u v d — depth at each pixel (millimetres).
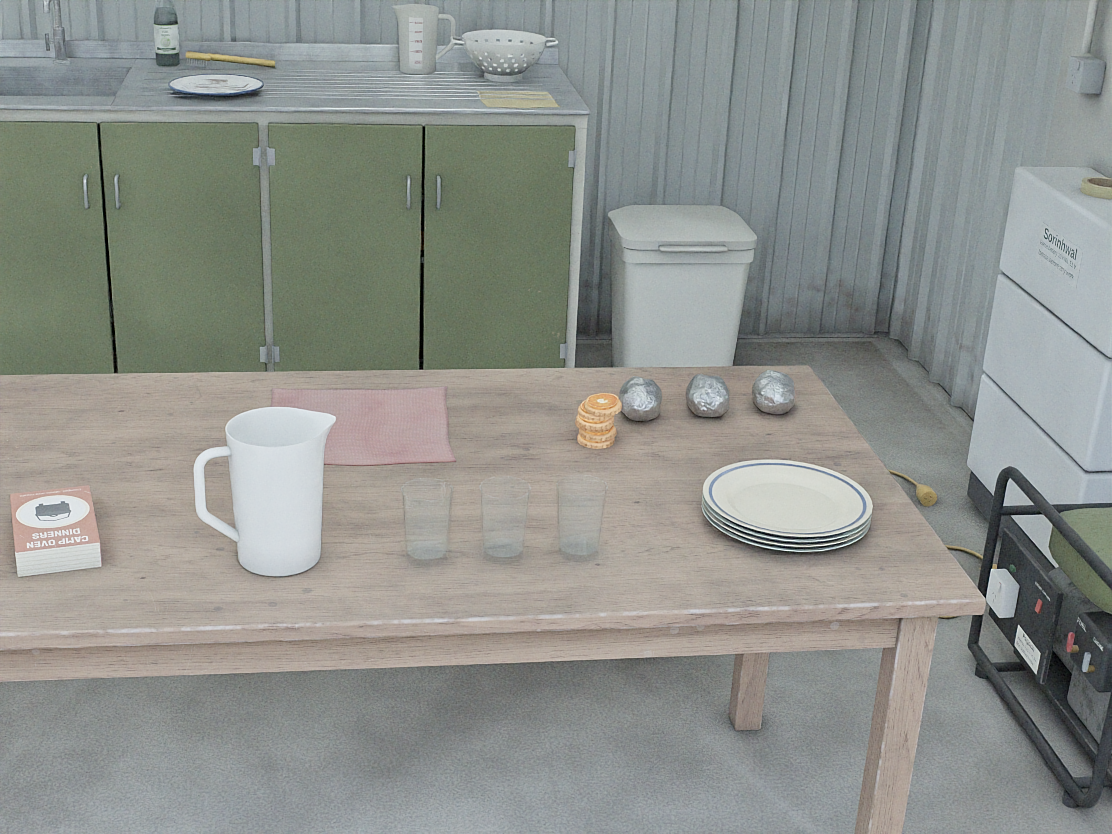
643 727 3100
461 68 4536
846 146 4978
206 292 4154
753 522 2224
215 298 4164
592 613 2050
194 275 4131
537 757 2994
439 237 4183
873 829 2323
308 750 2981
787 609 2087
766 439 2584
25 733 2987
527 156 4127
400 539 2211
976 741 3104
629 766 2981
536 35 4465
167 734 3006
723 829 2819
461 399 2681
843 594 2123
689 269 4513
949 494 4132
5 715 3037
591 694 3199
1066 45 3880
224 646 2050
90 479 2339
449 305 4266
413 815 2817
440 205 4148
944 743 3093
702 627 2143
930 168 4899
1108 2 3665
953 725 3152
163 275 4119
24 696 3099
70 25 4494
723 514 2233
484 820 2813
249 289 4168
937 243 4854
